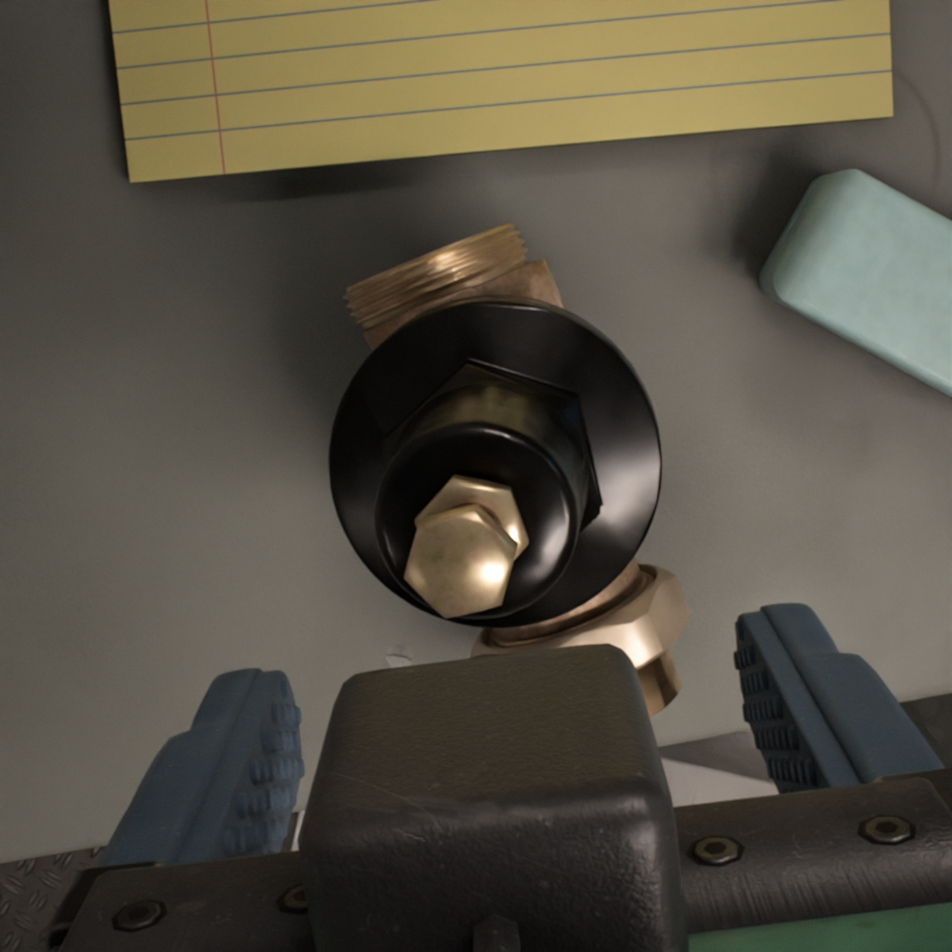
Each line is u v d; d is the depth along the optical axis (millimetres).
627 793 87
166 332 382
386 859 86
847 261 331
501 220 369
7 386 388
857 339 335
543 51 352
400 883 87
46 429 390
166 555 394
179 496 390
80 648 401
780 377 371
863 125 357
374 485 301
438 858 86
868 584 379
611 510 298
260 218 374
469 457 241
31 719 406
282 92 359
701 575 382
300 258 375
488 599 213
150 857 136
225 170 364
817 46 347
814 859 107
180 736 166
